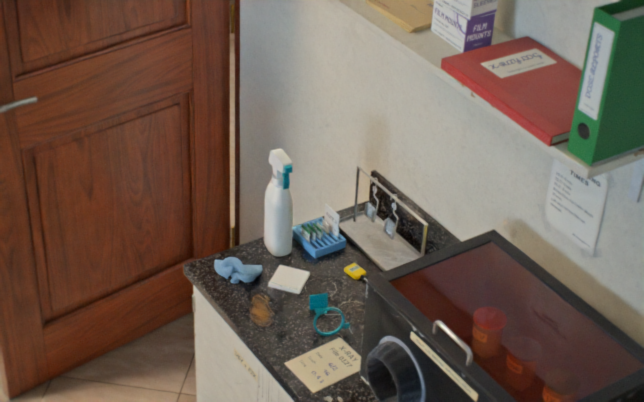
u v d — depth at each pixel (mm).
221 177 3653
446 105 2600
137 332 3728
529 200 2444
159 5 3179
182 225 3644
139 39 3184
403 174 2833
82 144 3225
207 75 3411
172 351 3711
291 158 3313
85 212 3349
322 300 2606
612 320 2326
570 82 2142
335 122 3042
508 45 2256
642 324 2254
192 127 3468
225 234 3791
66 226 3326
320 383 2408
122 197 3418
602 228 2274
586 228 2310
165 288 3719
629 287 2256
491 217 2575
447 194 2696
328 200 3196
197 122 3473
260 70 3322
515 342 2389
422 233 2802
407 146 2783
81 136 3222
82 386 3563
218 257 2748
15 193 3143
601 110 1884
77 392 3540
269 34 3214
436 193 2734
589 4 2131
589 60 1875
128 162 3370
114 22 3105
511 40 2275
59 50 3029
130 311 3660
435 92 2622
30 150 3127
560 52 2234
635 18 1807
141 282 3635
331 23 2919
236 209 3740
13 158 3085
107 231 3442
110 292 3582
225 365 2742
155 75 3279
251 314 2582
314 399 2370
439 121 2641
